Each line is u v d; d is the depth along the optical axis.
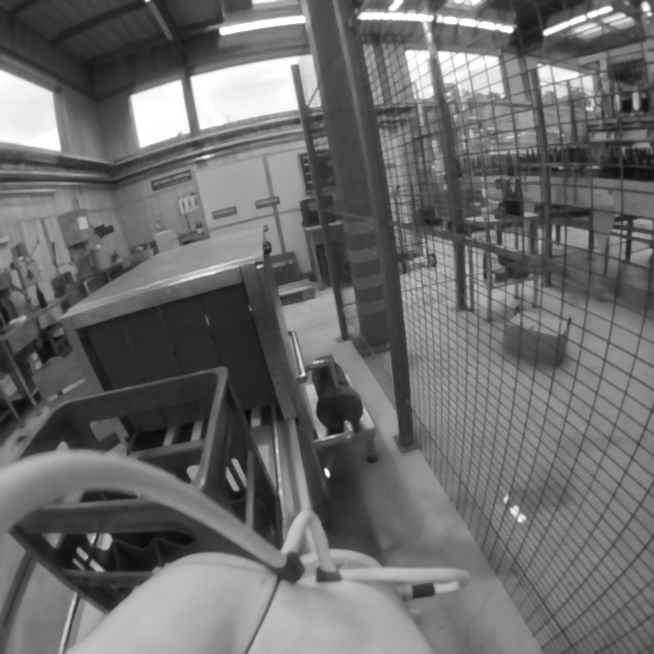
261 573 0.100
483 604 0.807
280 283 4.354
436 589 0.162
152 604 0.065
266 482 0.645
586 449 1.266
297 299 4.062
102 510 0.296
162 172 6.439
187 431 1.219
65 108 4.199
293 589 0.098
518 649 0.621
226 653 0.064
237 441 0.631
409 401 1.433
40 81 3.416
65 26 3.213
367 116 1.038
